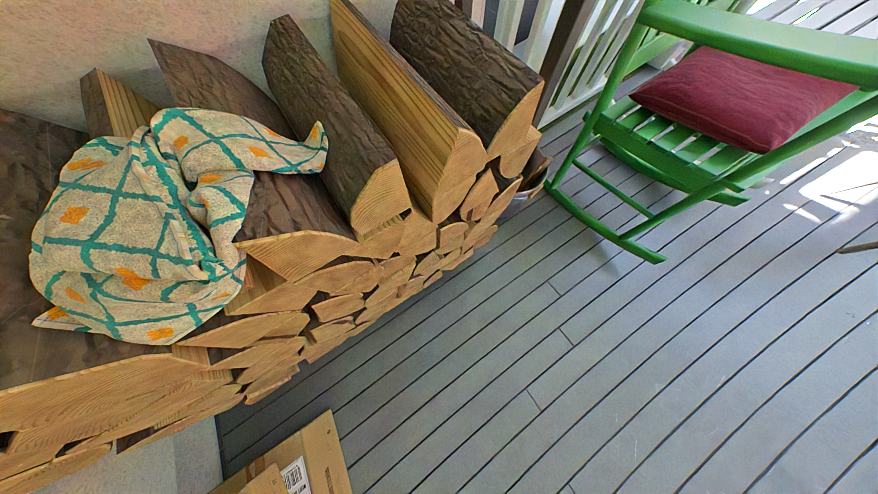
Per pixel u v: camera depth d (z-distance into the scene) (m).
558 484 0.716
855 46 0.427
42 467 0.342
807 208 1.022
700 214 1.034
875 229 0.978
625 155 1.140
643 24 0.555
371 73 0.366
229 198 0.203
